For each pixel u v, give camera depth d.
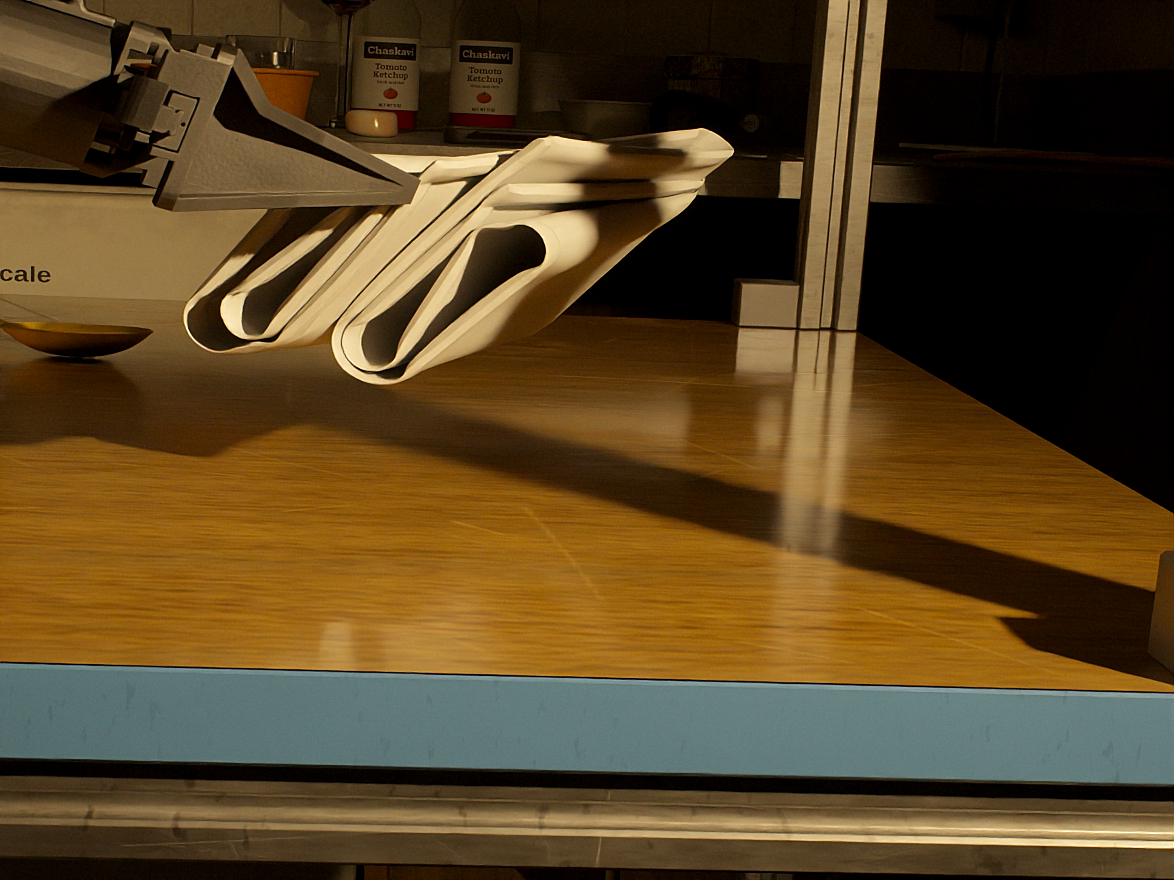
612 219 0.804
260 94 0.656
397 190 0.694
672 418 1.010
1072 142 2.139
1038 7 2.217
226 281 0.745
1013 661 0.582
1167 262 1.647
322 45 2.163
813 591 0.657
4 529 0.694
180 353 1.173
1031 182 1.615
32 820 0.559
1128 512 0.817
